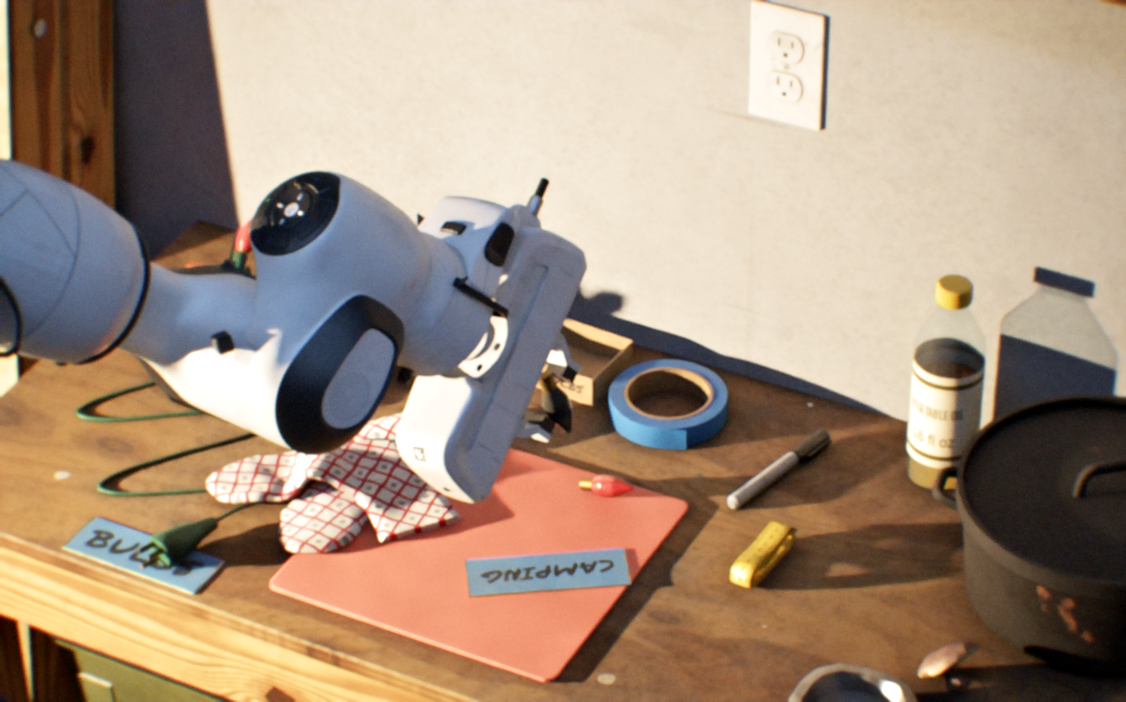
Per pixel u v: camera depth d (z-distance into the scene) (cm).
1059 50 247.7
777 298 275.7
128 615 261.6
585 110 274.7
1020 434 254.6
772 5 258.5
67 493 267.8
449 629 251.5
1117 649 241.8
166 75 297.2
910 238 265.0
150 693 279.0
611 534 261.8
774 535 258.5
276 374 195.8
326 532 260.9
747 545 261.1
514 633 251.0
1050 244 258.3
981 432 253.4
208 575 257.9
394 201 291.6
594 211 280.5
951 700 244.0
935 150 258.9
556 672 246.8
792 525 263.3
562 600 254.5
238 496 264.8
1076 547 241.6
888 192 263.6
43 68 285.2
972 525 243.7
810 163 265.9
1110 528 243.3
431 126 284.4
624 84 271.1
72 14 287.3
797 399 278.8
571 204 281.4
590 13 268.7
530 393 215.2
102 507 266.1
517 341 213.3
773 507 265.5
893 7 253.2
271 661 255.5
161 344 201.9
